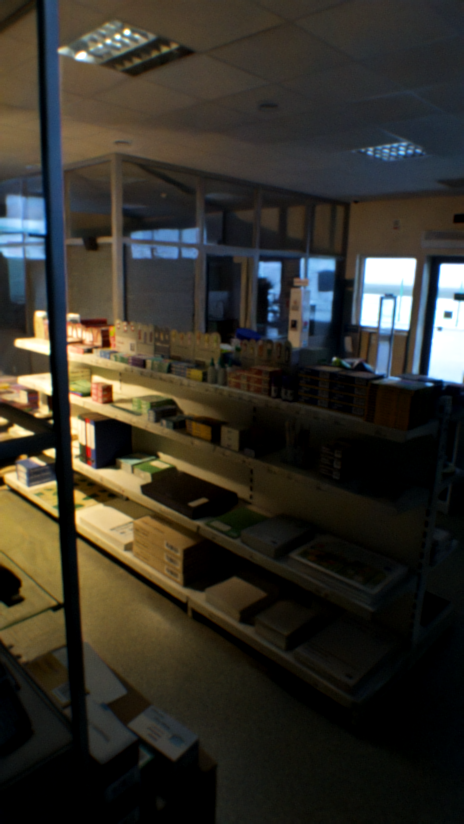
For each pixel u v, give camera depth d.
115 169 5.402
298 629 2.400
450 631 2.745
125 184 7.372
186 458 3.305
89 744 1.219
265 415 2.789
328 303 8.685
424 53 2.739
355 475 2.324
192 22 2.500
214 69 3.090
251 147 4.991
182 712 2.178
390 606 2.429
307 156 5.279
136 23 2.525
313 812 1.768
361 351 8.724
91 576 3.144
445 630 2.698
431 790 1.856
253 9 2.353
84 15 2.448
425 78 3.087
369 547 2.462
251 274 7.162
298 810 1.774
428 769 1.941
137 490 3.097
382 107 3.664
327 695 2.159
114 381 3.736
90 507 3.731
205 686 2.326
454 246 7.261
